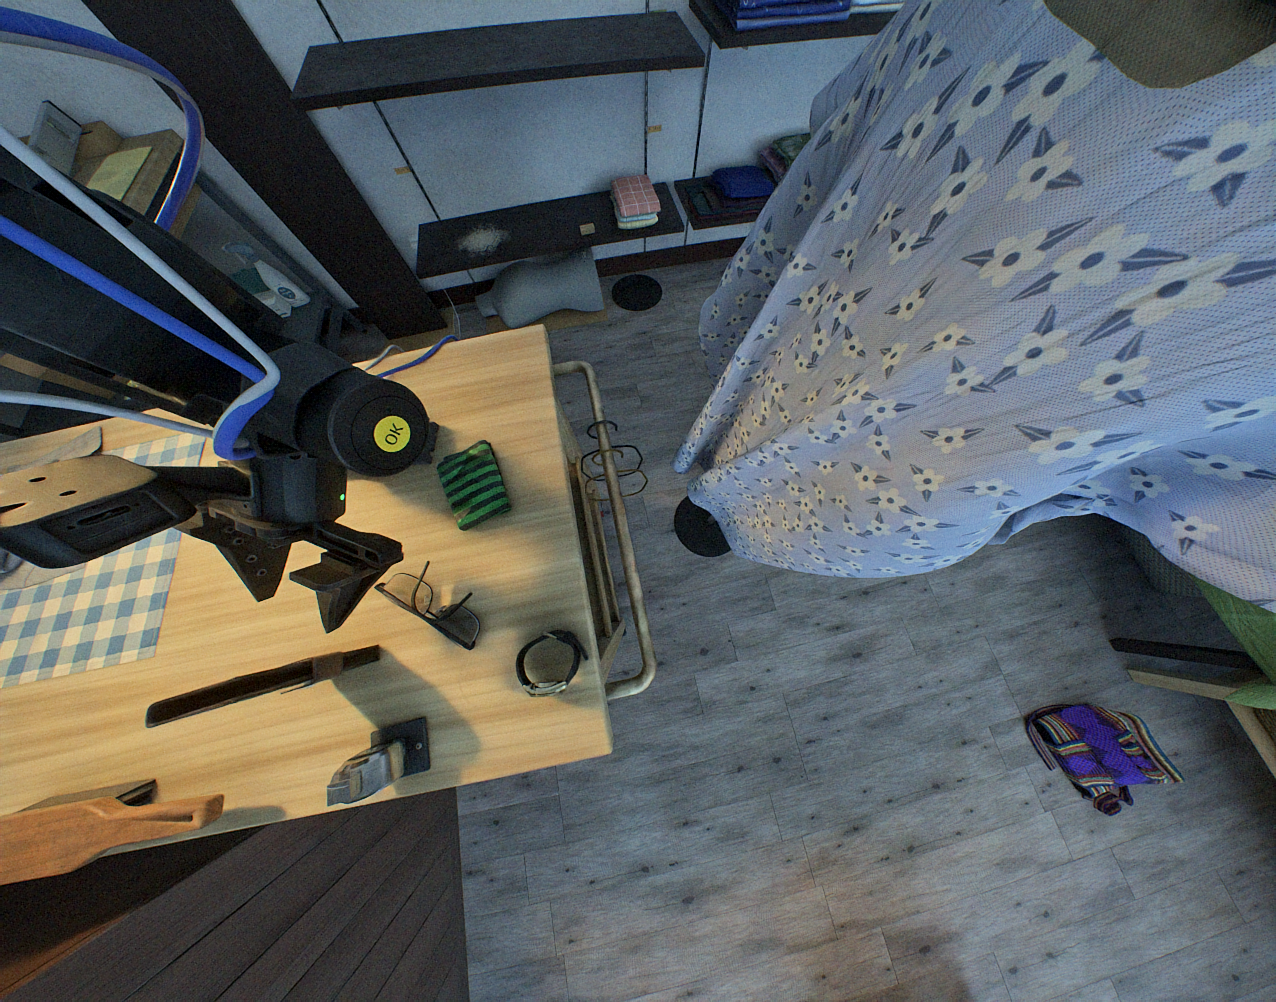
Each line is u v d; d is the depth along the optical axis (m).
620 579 1.138
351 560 0.189
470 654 0.295
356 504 0.344
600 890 0.864
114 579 0.322
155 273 0.104
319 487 0.186
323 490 0.189
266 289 1.230
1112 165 0.108
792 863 0.873
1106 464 0.147
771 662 1.043
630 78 0.955
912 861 0.865
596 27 0.796
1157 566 1.056
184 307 0.114
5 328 0.084
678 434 1.310
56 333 0.091
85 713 0.283
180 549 0.332
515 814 0.926
